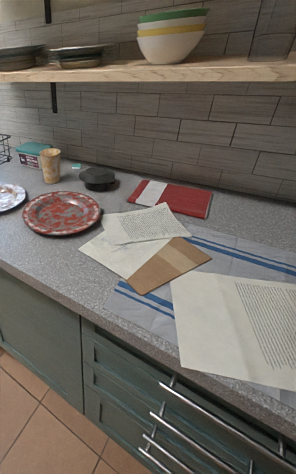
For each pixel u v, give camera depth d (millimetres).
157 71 563
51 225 746
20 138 1318
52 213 798
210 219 713
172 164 908
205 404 494
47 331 813
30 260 639
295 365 393
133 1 750
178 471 723
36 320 825
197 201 783
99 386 769
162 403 576
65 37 924
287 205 736
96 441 1018
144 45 597
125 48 822
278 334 434
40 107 1144
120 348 584
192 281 541
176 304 498
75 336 692
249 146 747
